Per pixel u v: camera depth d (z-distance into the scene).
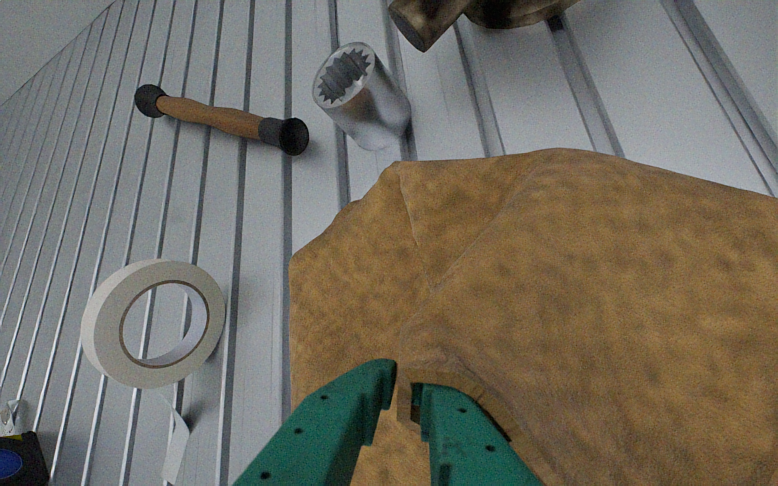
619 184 0.139
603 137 0.195
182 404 0.266
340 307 0.212
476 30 0.242
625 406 0.111
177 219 0.342
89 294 0.377
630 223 0.133
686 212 0.135
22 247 0.501
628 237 0.131
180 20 0.479
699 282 0.126
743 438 0.111
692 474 0.106
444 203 0.181
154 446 0.267
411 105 0.249
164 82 0.445
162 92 0.401
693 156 0.163
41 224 0.494
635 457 0.104
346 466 0.071
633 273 0.128
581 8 0.211
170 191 0.373
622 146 0.178
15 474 0.301
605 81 0.191
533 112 0.205
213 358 0.265
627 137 0.178
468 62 0.253
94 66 0.587
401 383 0.085
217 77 0.387
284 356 0.240
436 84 0.244
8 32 0.669
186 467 0.247
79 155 0.504
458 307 0.104
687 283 0.127
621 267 0.128
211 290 0.260
